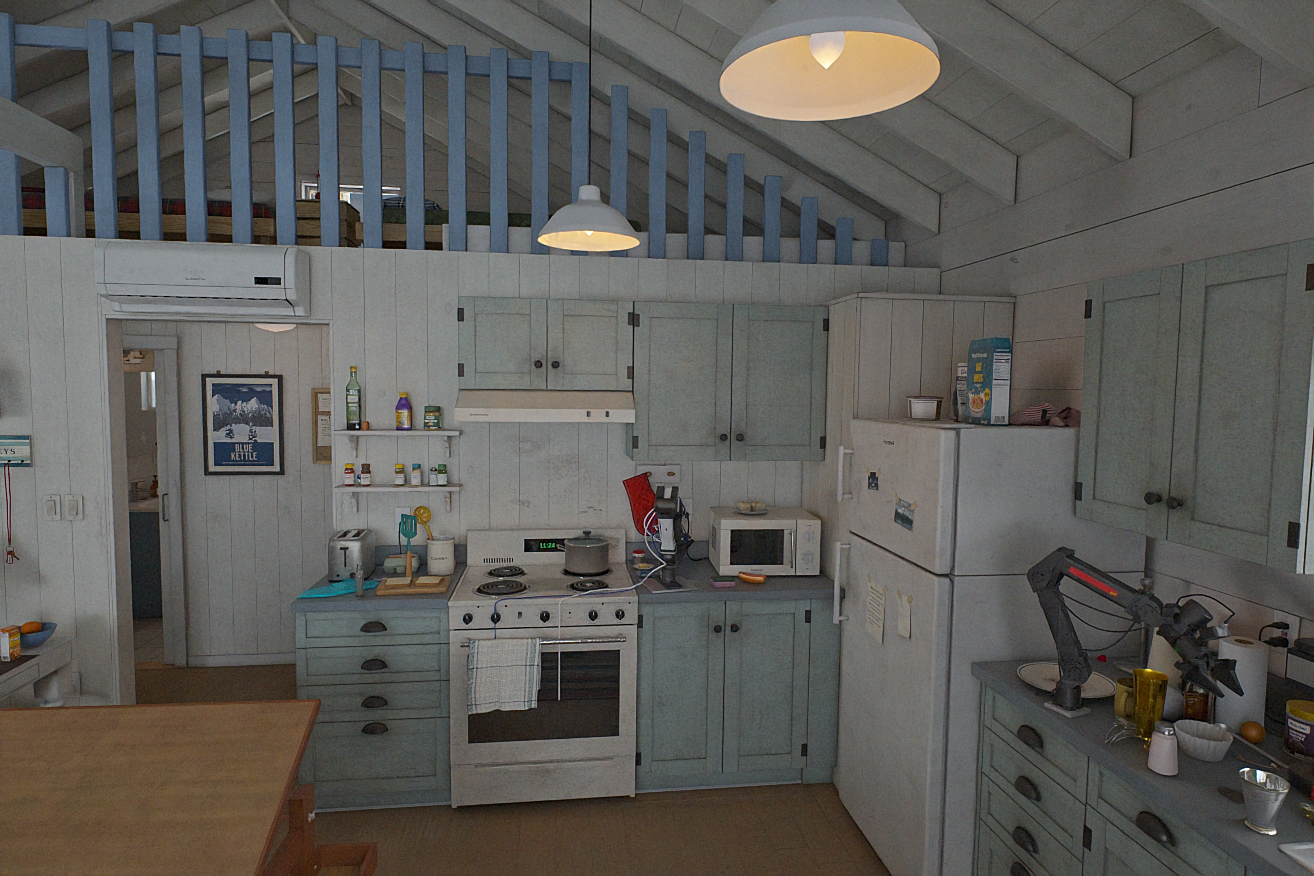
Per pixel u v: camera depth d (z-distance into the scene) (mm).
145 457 5954
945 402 3166
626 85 4185
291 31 6246
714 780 3277
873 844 2787
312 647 2955
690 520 3704
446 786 3055
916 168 3676
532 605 2992
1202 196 2251
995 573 2357
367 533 3298
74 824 1492
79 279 3269
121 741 1650
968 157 3134
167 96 6214
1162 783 1634
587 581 3215
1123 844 1763
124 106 6174
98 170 3582
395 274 3445
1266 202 2047
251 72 6286
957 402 2711
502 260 3503
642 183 5508
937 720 2366
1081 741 1856
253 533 4581
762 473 3744
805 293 3708
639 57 3565
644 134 4852
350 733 2989
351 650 2967
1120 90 2514
